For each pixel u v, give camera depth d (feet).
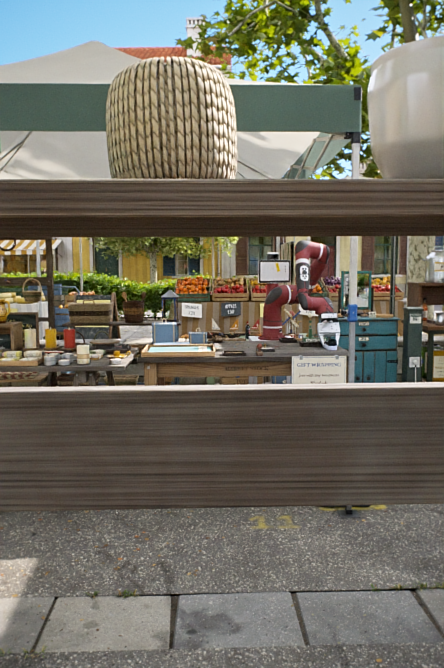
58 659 6.372
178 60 1.044
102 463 1.410
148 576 8.082
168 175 1.035
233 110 1.111
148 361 10.437
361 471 1.434
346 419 1.418
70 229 1.138
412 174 1.090
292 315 17.701
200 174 1.048
